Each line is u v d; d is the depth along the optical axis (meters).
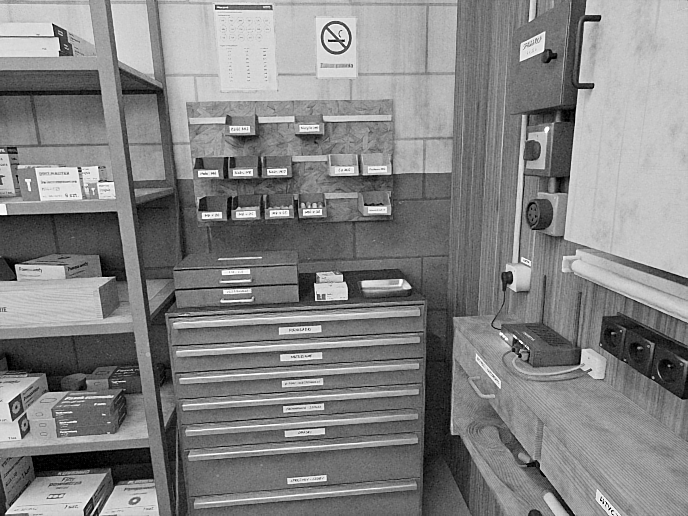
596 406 0.854
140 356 1.378
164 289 1.682
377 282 1.637
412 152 1.830
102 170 1.500
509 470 1.161
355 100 1.748
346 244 1.891
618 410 0.840
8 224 1.749
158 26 1.600
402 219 1.889
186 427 1.514
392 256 1.922
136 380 1.711
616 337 0.864
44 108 1.667
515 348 1.056
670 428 0.782
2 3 1.580
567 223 0.806
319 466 1.596
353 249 1.901
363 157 1.786
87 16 1.613
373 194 1.824
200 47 1.669
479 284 1.612
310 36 1.695
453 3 1.717
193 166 1.747
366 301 1.494
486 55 1.471
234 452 1.521
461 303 1.806
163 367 1.802
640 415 0.822
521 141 1.228
